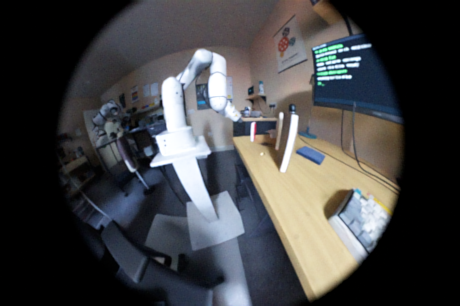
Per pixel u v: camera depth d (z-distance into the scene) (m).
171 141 0.249
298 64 0.417
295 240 0.055
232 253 0.334
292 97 0.642
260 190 0.165
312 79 0.256
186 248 0.334
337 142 0.298
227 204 0.769
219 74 0.269
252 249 0.350
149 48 0.517
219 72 0.282
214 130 1.808
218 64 0.273
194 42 0.813
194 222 0.565
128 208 0.460
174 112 0.239
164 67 1.030
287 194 0.134
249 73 1.397
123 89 0.877
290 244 0.053
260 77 1.103
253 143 0.400
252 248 0.358
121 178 0.635
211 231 0.501
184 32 0.517
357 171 0.095
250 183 0.298
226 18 0.389
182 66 1.126
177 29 0.413
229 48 1.094
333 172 0.143
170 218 0.560
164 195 0.815
